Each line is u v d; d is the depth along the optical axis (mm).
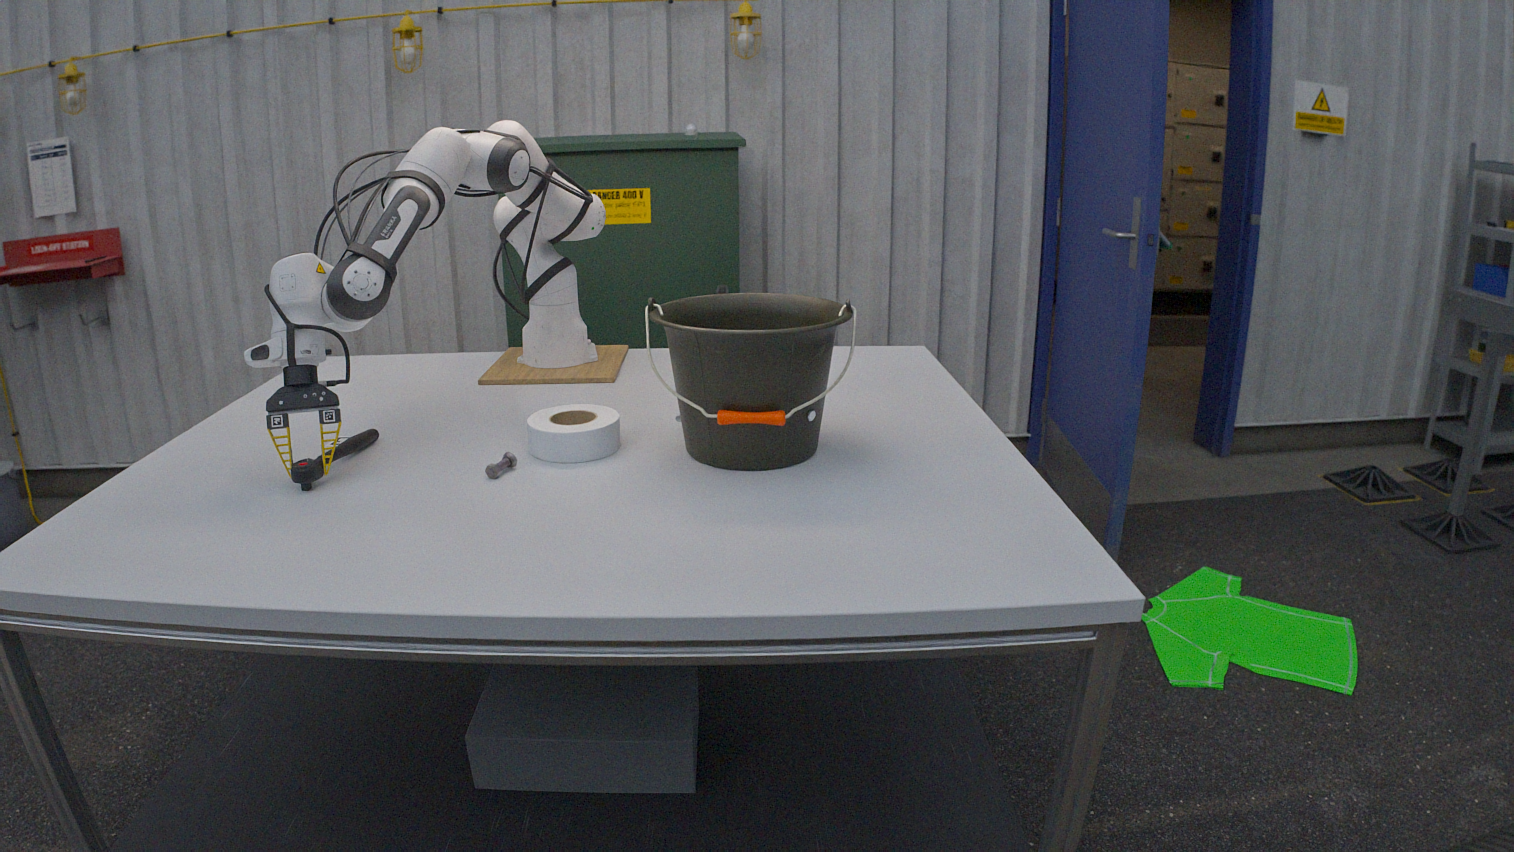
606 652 1006
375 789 1447
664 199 2750
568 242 2765
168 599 972
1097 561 1075
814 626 982
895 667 1839
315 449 1498
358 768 1498
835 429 1583
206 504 1256
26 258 2908
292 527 1185
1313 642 2201
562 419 1521
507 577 1059
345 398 1803
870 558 1104
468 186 1597
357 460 1445
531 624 976
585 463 1431
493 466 1358
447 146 1463
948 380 1885
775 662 1007
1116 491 2608
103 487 1313
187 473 1381
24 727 1050
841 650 1008
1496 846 527
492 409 1715
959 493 1297
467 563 1092
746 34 2839
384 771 1496
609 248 2783
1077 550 1107
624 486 1337
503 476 1377
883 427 1591
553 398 1782
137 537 1135
